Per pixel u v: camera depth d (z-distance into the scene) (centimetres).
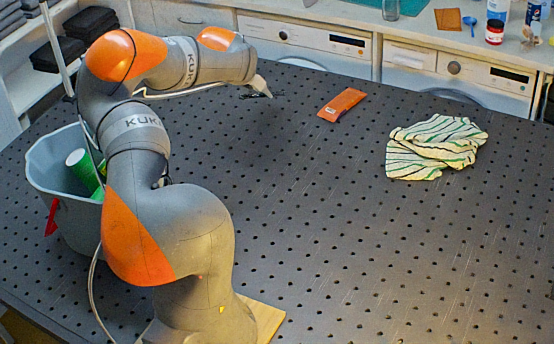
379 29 202.4
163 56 125.9
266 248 149.9
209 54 140.1
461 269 138.7
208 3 238.3
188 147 184.4
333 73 210.6
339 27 216.4
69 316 136.7
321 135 183.5
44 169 151.8
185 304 110.4
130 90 123.0
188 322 111.5
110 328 133.5
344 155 175.3
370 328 128.6
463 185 161.2
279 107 196.8
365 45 215.4
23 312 138.4
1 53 234.7
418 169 164.5
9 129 207.9
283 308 135.1
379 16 206.5
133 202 100.0
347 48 220.0
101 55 115.4
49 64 231.8
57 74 235.2
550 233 143.9
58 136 153.4
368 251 146.2
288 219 158.4
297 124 188.8
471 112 186.9
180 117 197.3
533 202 153.3
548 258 137.7
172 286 112.5
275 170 172.6
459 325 126.4
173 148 184.6
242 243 151.8
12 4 200.6
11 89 230.6
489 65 195.4
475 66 198.8
